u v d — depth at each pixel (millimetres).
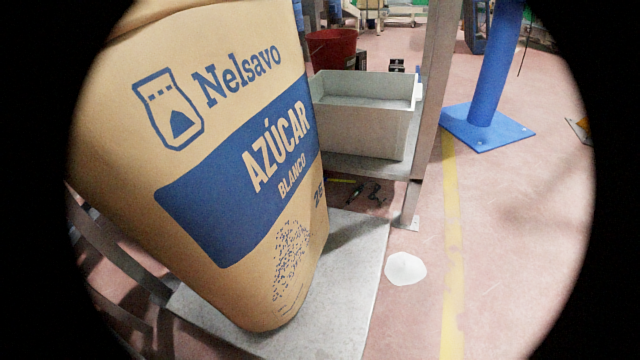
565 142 1071
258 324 437
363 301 541
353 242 663
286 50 334
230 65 240
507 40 885
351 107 626
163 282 682
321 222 558
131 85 153
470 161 1014
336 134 708
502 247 693
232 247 278
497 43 917
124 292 667
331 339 485
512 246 691
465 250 702
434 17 1018
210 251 261
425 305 596
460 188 899
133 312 617
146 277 569
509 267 642
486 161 1005
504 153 1038
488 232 740
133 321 520
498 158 1014
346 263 617
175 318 609
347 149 733
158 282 607
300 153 379
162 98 178
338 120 672
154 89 171
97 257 770
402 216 765
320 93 902
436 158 1047
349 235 681
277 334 499
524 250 674
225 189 241
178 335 573
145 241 229
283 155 331
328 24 2080
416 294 621
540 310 533
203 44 207
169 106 184
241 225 274
